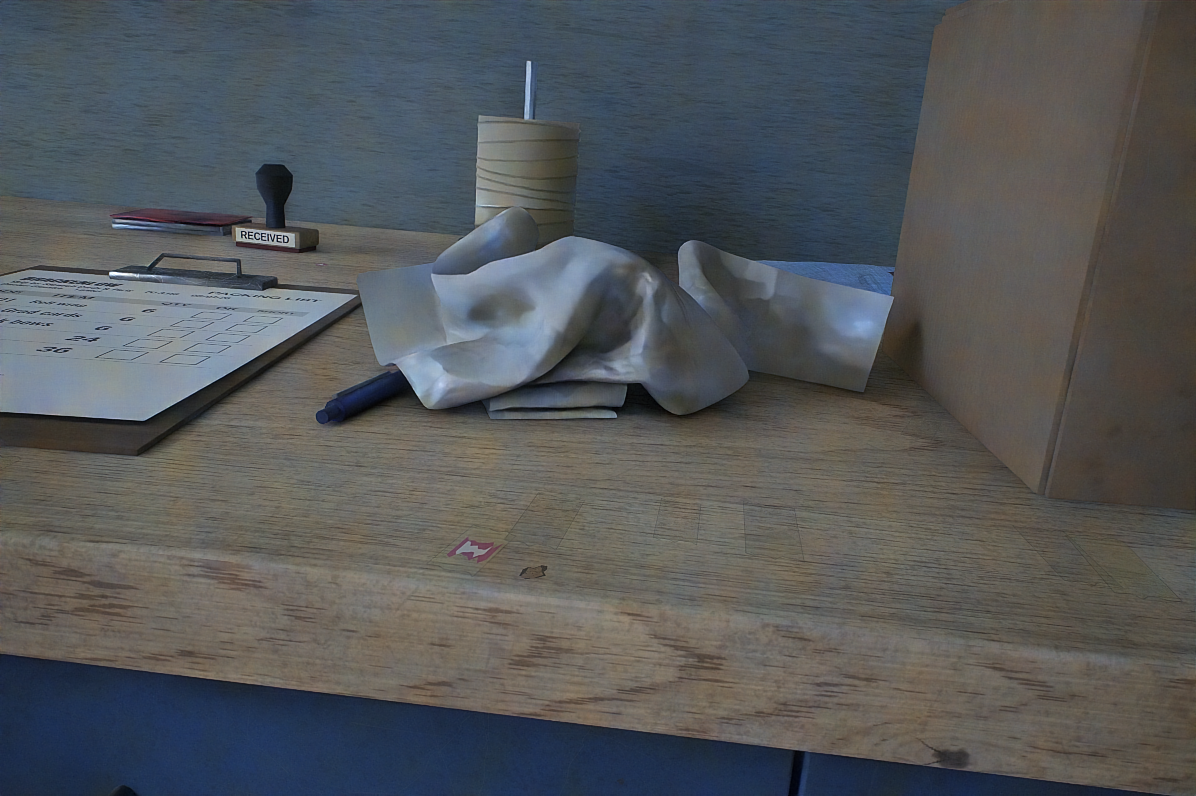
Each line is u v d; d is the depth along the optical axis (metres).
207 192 0.986
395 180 0.964
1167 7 0.297
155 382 0.385
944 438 0.409
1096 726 0.243
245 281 0.592
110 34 0.949
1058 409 0.339
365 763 0.314
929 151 0.512
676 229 0.952
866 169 0.918
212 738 0.317
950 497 0.340
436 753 0.310
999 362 0.393
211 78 0.952
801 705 0.249
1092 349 0.329
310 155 0.965
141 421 0.345
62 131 0.982
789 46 0.893
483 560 0.264
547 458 0.348
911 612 0.253
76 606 0.262
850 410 0.441
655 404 0.427
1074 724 0.244
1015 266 0.384
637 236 0.958
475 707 0.259
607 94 0.921
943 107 0.494
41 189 1.002
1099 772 0.247
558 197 0.807
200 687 0.312
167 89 0.959
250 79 0.949
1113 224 0.316
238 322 0.504
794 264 0.853
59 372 0.390
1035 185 0.371
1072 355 0.333
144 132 0.974
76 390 0.367
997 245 0.405
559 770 0.308
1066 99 0.350
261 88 0.950
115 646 0.264
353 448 0.343
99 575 0.258
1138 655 0.240
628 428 0.390
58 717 0.320
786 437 0.394
